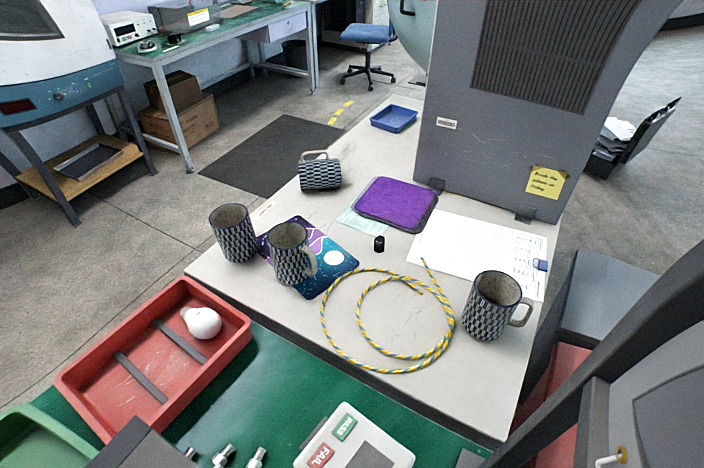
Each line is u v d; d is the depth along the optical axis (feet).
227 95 10.959
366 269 2.653
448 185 3.311
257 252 2.799
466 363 2.151
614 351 0.803
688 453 0.578
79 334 5.032
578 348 2.977
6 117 5.295
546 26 2.196
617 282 3.449
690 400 0.589
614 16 2.014
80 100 5.984
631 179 7.849
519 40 2.332
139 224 6.749
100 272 5.890
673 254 6.171
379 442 1.633
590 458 0.744
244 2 9.279
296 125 9.531
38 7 5.311
